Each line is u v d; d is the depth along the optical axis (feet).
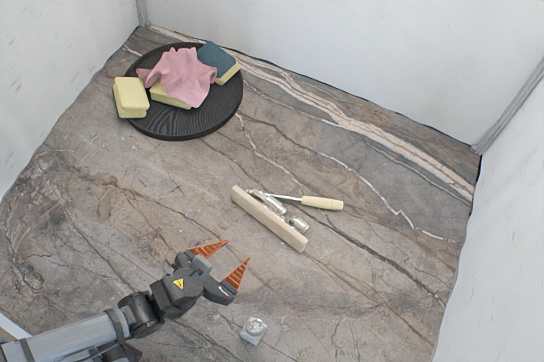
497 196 3.364
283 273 3.577
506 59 3.269
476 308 2.877
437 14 3.257
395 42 3.702
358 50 3.970
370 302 3.506
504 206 3.159
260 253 3.643
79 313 3.284
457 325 3.104
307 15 3.867
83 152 3.967
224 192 3.876
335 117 4.336
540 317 1.976
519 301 2.301
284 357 3.263
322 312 3.447
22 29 3.077
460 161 4.214
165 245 3.614
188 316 3.359
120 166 3.925
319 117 4.321
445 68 3.669
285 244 3.694
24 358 1.956
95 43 4.150
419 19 3.371
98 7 3.929
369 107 4.430
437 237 3.812
